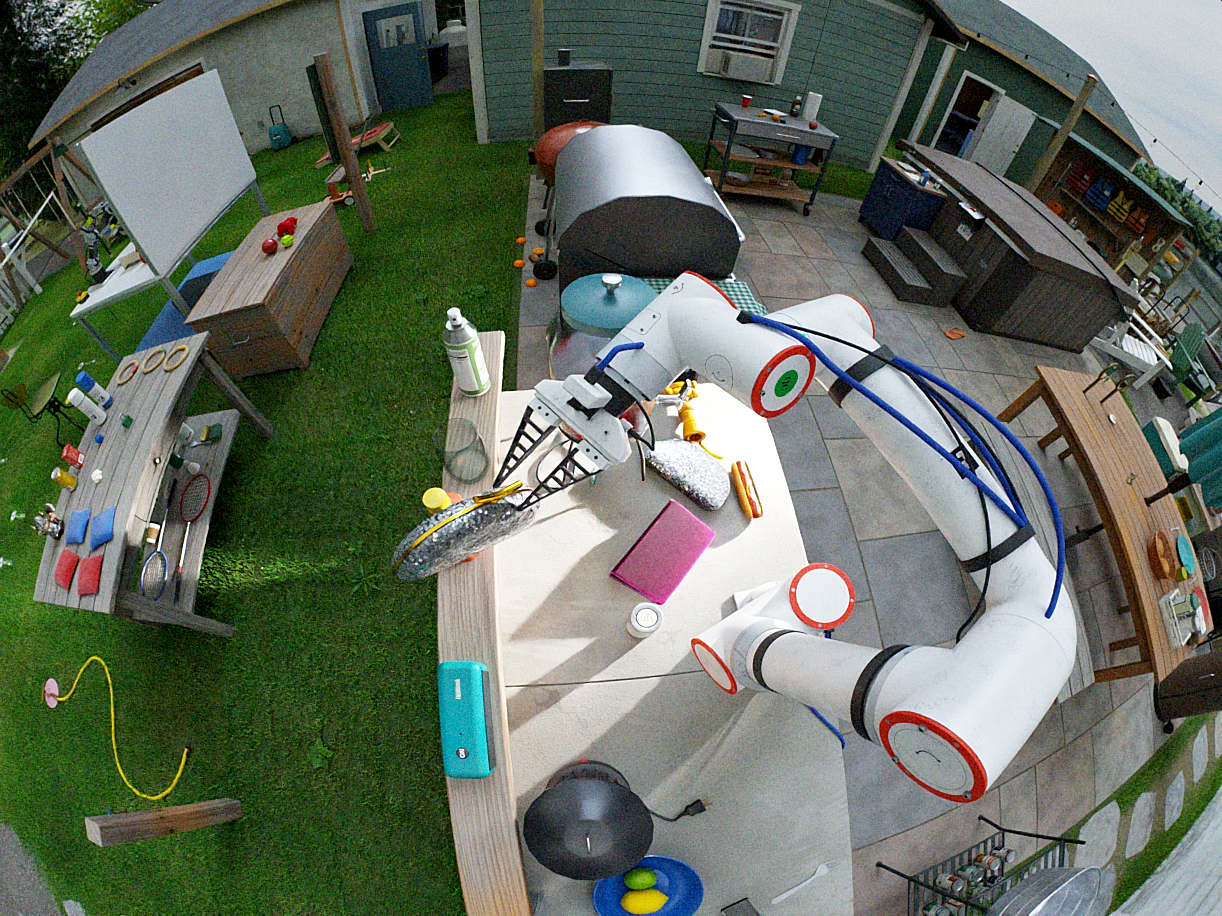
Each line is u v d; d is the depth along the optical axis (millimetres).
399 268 2713
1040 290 2326
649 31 2842
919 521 2020
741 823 673
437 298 2566
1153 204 2518
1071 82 3191
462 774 471
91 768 1039
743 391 384
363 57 3859
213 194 1743
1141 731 1368
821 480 2095
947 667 296
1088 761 1345
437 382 2228
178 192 1441
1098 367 2984
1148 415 2786
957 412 320
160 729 1262
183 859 957
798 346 360
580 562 911
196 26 2056
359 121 4711
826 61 3018
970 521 339
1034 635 267
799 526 1977
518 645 826
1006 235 2184
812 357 381
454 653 601
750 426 1090
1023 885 696
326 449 2029
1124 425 1542
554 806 485
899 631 1754
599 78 2169
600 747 742
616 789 508
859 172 4296
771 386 378
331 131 2068
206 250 3016
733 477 1001
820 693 430
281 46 3043
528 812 488
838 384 407
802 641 518
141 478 1091
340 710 1478
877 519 2013
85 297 1466
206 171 1600
